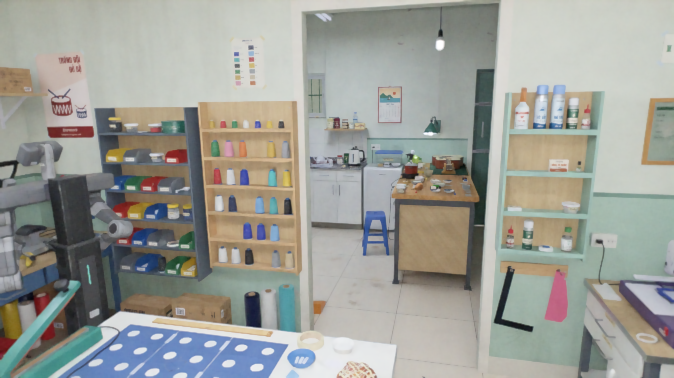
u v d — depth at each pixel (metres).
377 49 5.467
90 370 1.427
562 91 2.132
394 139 5.653
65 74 2.907
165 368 1.433
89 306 2.072
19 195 1.842
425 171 4.543
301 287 2.818
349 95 5.673
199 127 2.645
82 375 1.401
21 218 3.065
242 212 2.746
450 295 3.691
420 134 5.561
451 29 5.215
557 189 2.318
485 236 2.498
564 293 2.373
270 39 2.527
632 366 1.770
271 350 1.533
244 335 1.634
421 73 5.402
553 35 2.179
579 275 2.392
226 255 2.851
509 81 2.271
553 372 2.539
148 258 3.034
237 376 1.387
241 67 2.603
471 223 3.680
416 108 5.505
